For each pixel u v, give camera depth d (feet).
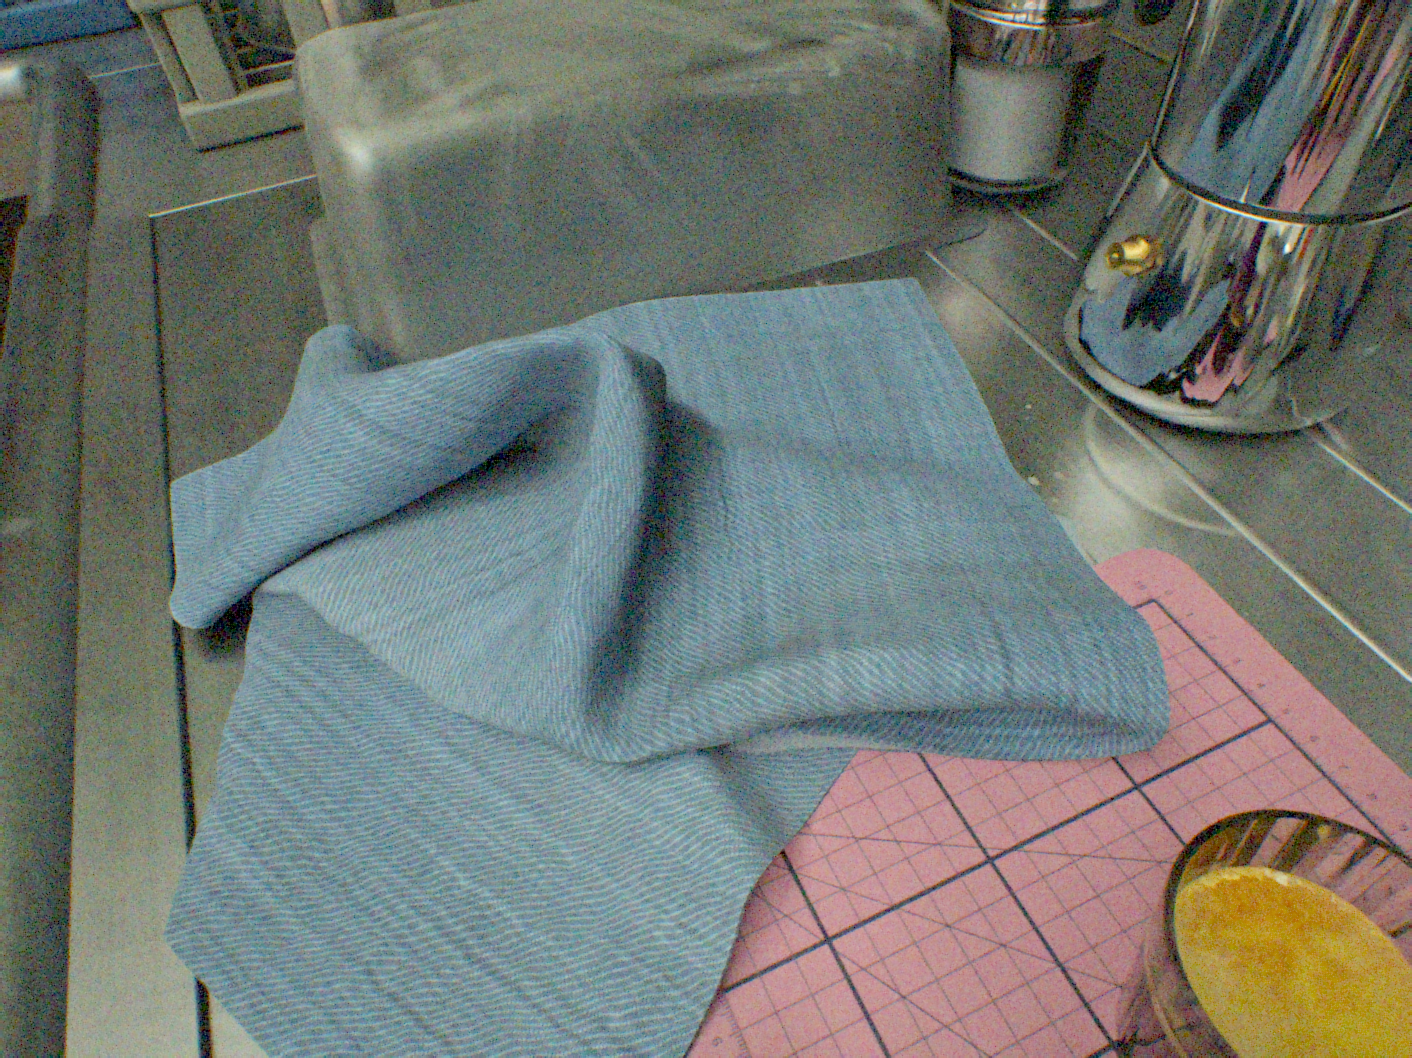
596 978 0.771
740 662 0.868
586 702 0.827
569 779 0.894
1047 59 1.397
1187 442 1.180
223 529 1.079
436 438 0.939
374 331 1.304
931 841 0.837
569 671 0.819
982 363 1.304
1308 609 1.002
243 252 1.606
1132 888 0.800
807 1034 0.738
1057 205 1.572
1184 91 1.013
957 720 0.905
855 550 0.985
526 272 1.315
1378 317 1.072
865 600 0.918
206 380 1.370
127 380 1.359
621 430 0.875
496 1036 0.750
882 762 0.892
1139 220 1.111
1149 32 1.914
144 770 0.929
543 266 1.319
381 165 1.158
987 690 0.766
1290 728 0.892
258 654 0.995
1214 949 0.626
